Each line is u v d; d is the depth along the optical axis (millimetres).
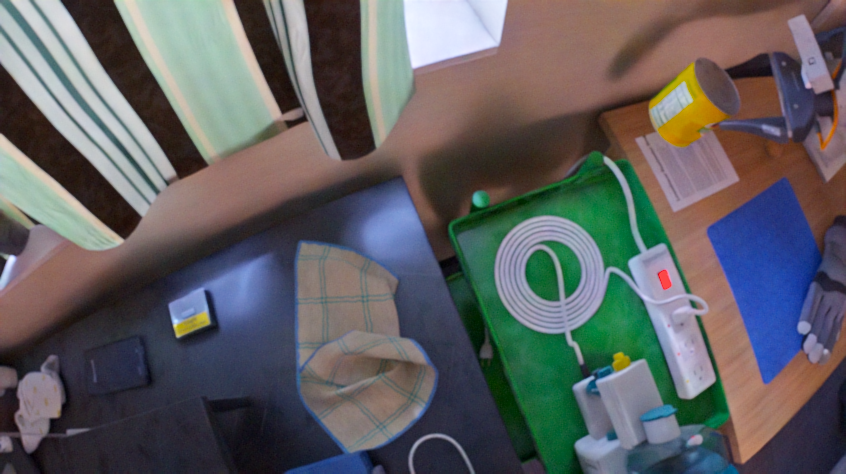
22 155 188
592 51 452
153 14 213
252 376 463
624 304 513
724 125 367
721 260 531
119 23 203
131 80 254
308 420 452
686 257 534
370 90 317
